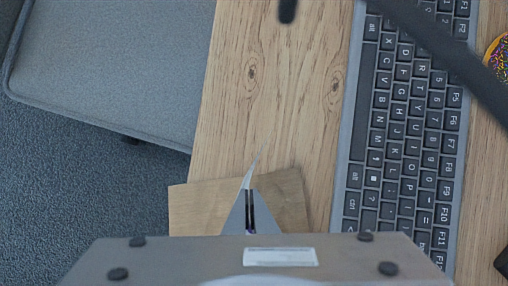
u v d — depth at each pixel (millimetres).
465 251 482
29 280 1192
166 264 136
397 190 463
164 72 765
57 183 1208
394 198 463
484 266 481
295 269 131
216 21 495
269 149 487
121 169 1211
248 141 487
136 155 1214
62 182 1208
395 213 462
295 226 462
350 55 482
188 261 138
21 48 769
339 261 136
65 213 1203
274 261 136
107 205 1205
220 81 491
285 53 493
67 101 762
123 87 760
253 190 271
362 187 471
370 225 462
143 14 770
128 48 766
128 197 1207
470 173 487
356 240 153
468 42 475
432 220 465
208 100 490
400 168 470
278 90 491
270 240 153
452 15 478
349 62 482
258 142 487
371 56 473
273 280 92
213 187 482
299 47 494
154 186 1209
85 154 1213
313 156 487
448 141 464
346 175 472
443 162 463
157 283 124
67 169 1210
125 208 1205
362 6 483
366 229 462
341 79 492
